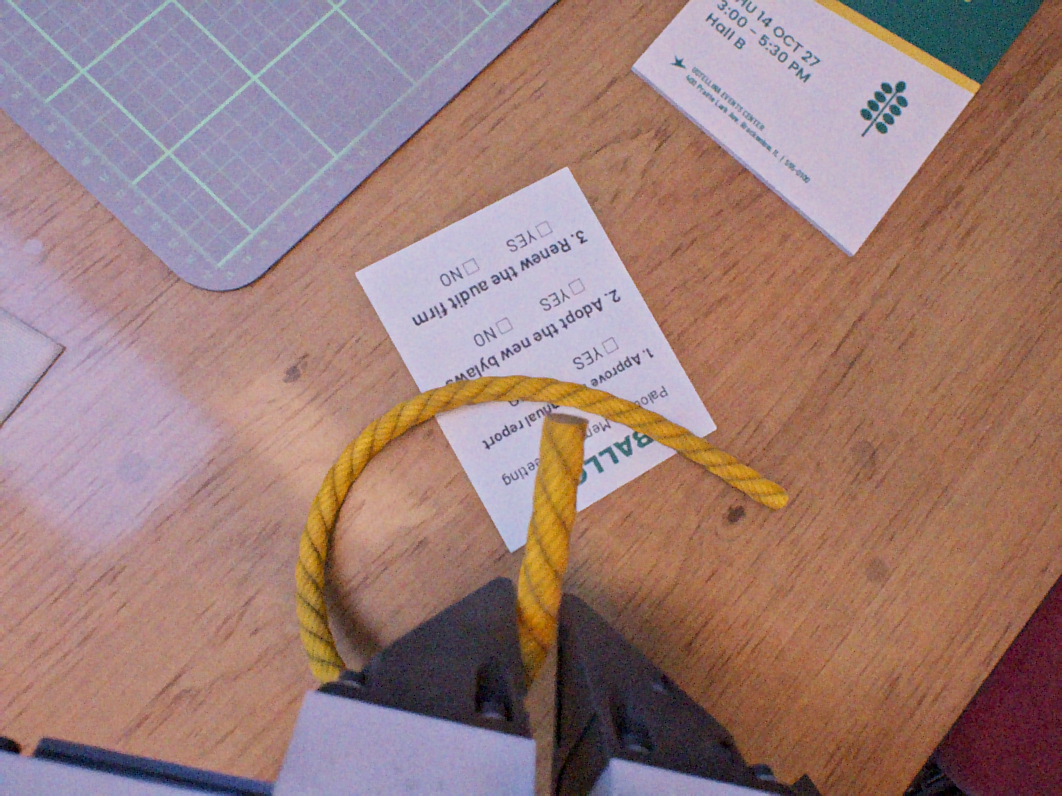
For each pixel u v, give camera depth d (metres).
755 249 0.342
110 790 0.113
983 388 0.350
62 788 0.111
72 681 0.283
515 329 0.321
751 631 0.322
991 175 0.364
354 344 0.312
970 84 0.365
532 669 0.193
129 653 0.287
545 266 0.326
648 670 0.169
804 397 0.337
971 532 0.341
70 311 0.298
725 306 0.337
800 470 0.333
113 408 0.296
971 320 0.354
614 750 0.137
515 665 0.155
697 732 0.151
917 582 0.335
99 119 0.305
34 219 0.300
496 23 0.334
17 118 0.301
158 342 0.301
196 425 0.300
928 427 0.344
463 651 0.154
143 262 0.304
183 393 0.300
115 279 0.302
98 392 0.296
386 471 0.308
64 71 0.305
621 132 0.340
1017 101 0.371
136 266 0.303
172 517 0.294
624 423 0.315
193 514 0.296
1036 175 0.368
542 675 0.307
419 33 0.328
